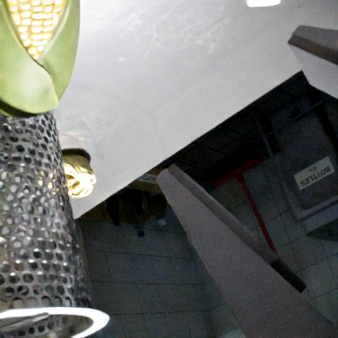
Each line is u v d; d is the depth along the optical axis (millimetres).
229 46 360
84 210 549
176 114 424
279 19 345
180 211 91
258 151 2572
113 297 2268
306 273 2416
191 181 95
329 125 2167
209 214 87
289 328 67
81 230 2326
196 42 347
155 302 2459
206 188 2645
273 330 68
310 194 2039
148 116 416
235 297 75
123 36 323
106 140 433
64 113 382
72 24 233
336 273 2315
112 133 425
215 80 394
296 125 2145
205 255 83
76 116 390
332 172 1992
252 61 383
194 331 2568
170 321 2471
